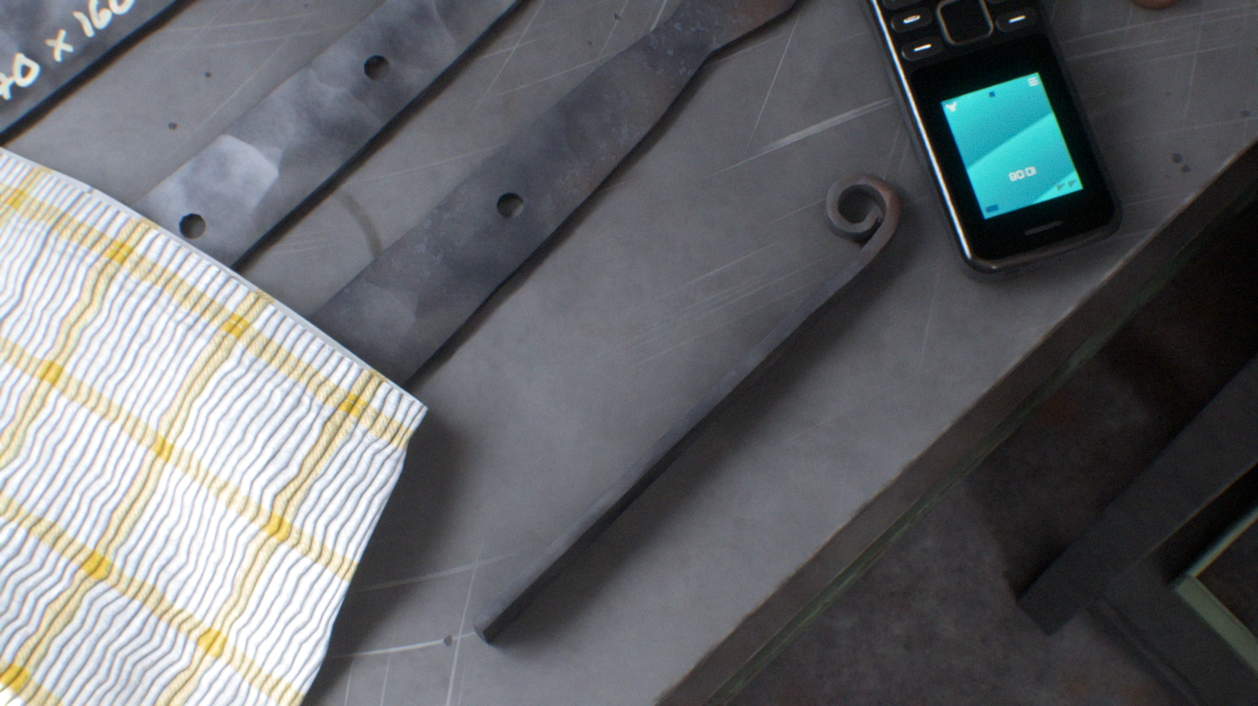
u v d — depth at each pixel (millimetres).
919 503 1479
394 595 717
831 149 753
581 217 747
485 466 727
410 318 734
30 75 755
